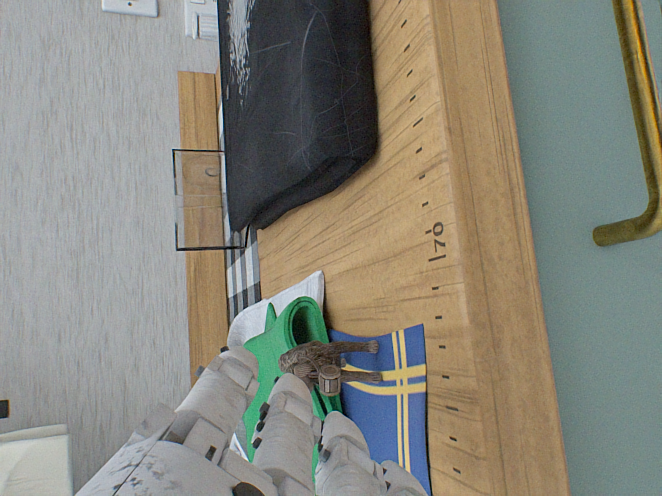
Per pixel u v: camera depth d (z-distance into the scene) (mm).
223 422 93
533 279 157
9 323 659
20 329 662
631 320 219
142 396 695
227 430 92
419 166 170
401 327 188
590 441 201
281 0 219
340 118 191
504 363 148
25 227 685
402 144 182
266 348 339
